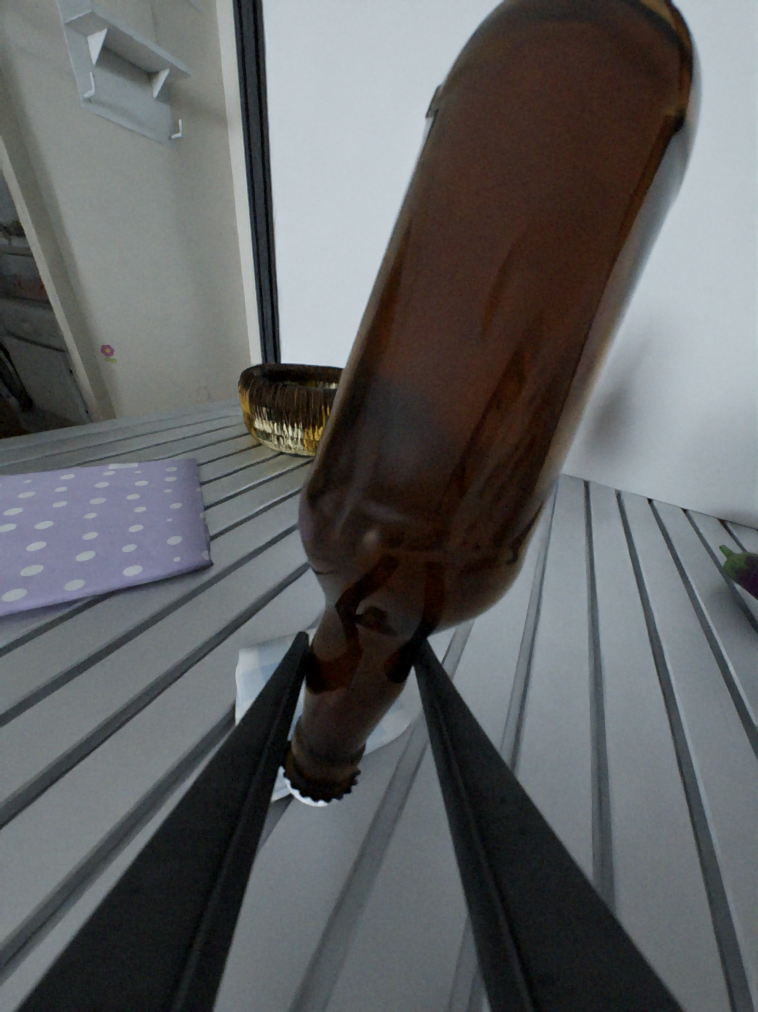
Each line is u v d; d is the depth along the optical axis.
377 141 0.452
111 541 0.251
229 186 1.372
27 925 0.106
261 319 0.645
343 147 0.474
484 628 0.237
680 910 0.127
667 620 0.268
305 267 0.584
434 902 0.121
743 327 0.368
